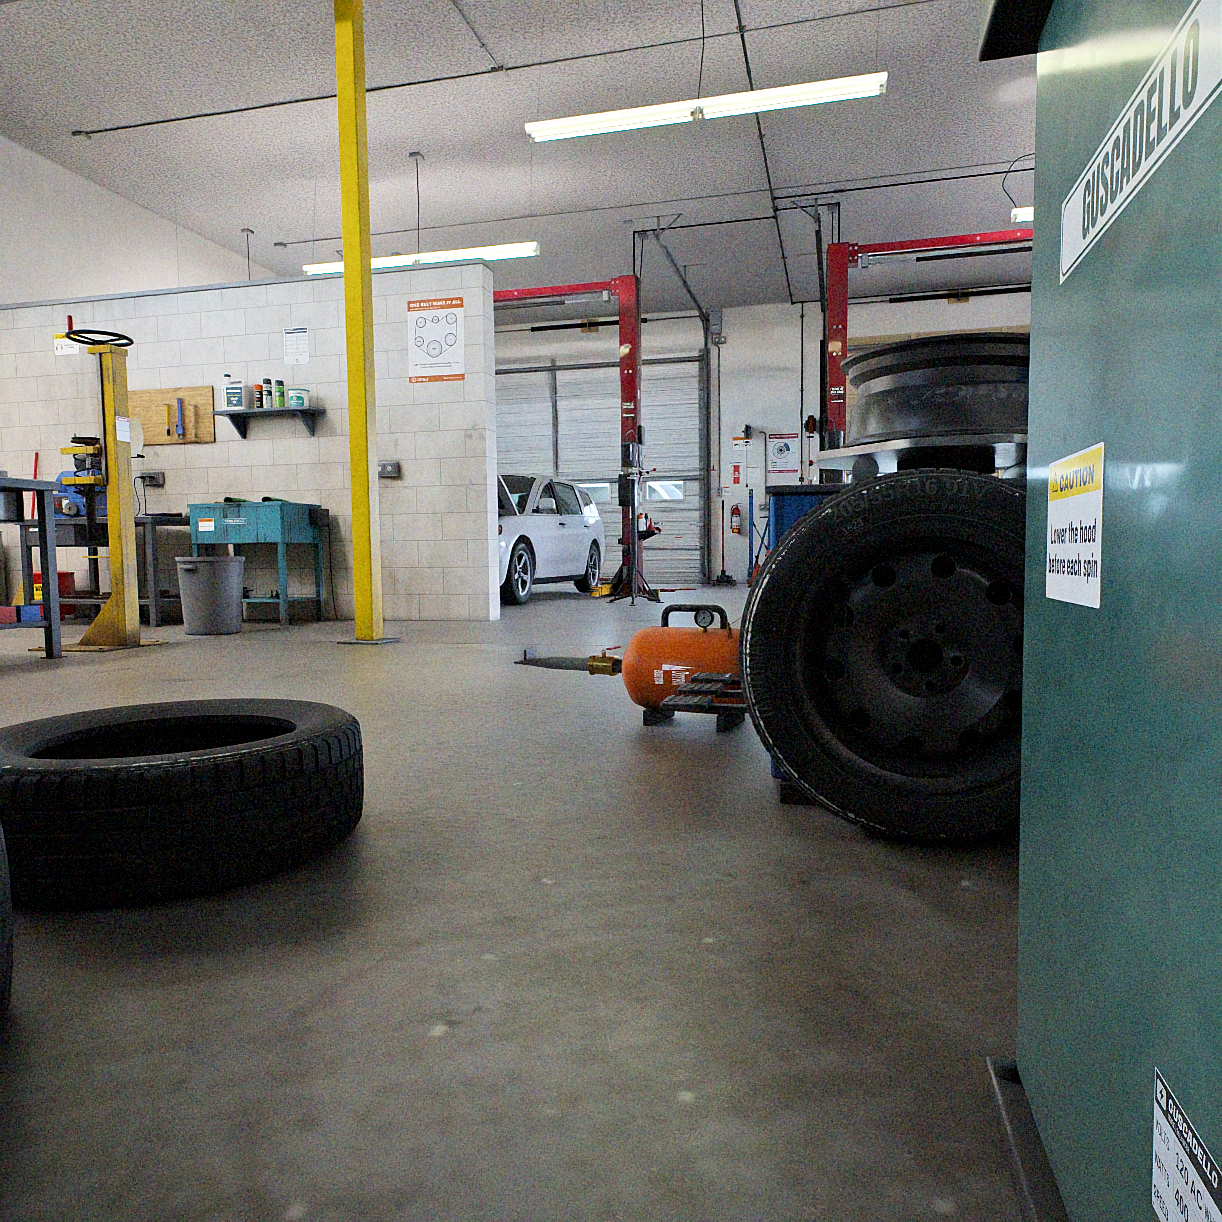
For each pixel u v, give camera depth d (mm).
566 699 2943
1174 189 410
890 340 12978
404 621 6594
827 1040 872
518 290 10339
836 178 8952
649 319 13740
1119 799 483
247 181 8877
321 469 6756
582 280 12154
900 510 1403
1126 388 475
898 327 12952
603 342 14065
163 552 7165
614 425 14101
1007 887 1262
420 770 1989
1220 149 361
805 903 1211
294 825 1340
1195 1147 380
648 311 13739
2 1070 841
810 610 1462
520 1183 679
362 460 4892
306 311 6695
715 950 1071
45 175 8318
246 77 6971
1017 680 1395
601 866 1363
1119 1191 483
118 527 4771
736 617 6612
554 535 9642
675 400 13829
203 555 7073
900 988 974
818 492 1664
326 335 6667
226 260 10741
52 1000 972
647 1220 641
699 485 13777
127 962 1061
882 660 1472
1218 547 359
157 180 8842
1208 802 367
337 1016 929
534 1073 822
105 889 1201
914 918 1159
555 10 6152
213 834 1253
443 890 1273
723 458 13718
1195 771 381
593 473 14242
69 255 8573
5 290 7924
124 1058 857
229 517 6350
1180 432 400
